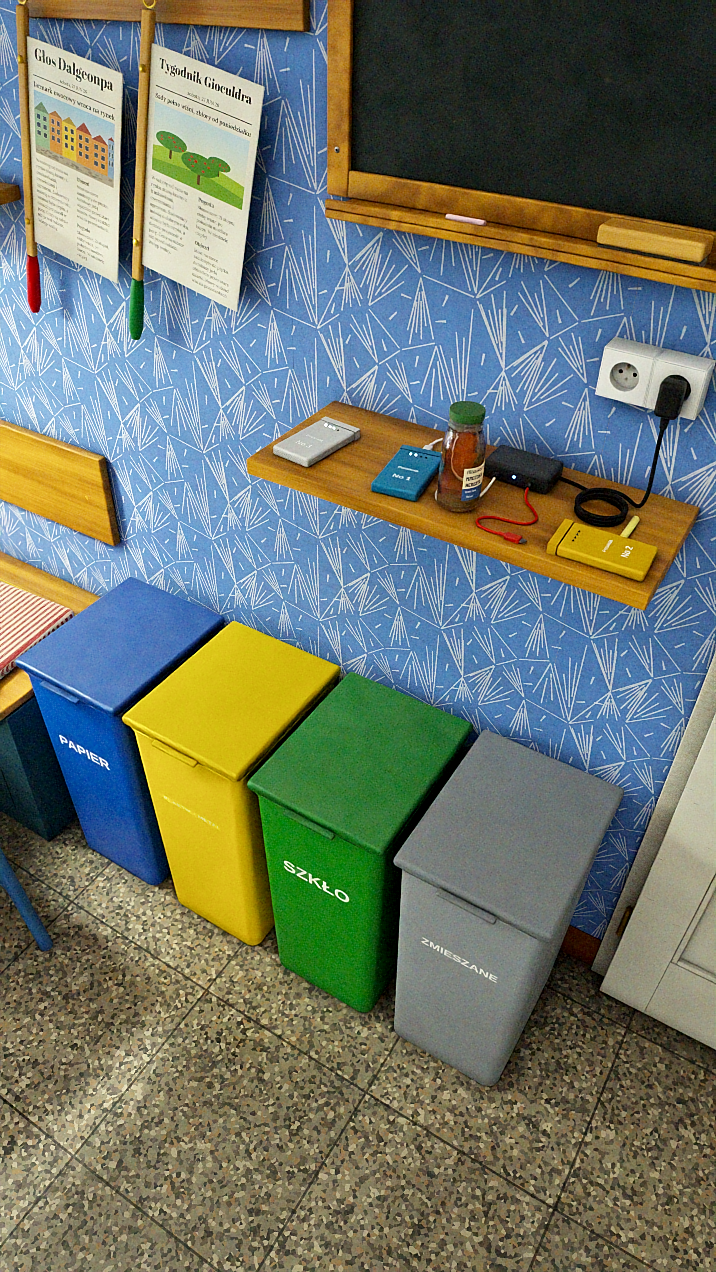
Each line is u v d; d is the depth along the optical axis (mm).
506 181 1063
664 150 950
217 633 1833
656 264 954
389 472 1206
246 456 1596
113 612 1827
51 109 1340
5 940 1912
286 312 1370
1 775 2042
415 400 1333
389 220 1097
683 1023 1743
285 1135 1612
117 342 1612
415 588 1552
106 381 1689
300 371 1421
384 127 1106
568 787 1481
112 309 1572
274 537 1677
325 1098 1666
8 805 2133
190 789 1626
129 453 1772
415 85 1055
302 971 1835
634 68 920
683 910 1558
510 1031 1512
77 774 1882
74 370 1722
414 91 1060
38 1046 1731
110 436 1775
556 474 1198
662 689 1382
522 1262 1453
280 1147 1595
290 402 1469
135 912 1975
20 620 1999
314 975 1813
